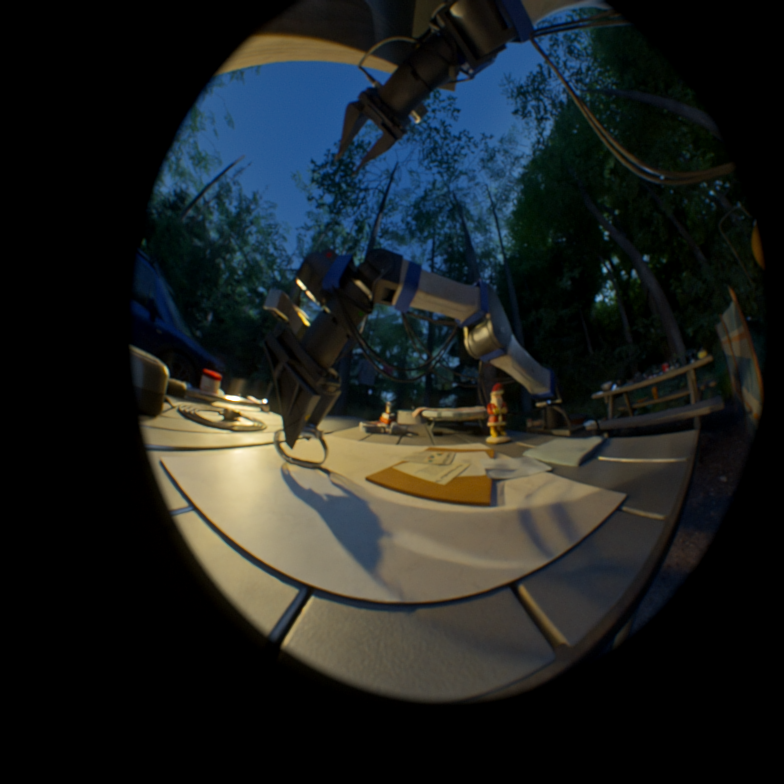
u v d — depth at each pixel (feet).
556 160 12.252
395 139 0.489
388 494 0.409
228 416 0.499
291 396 0.446
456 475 0.575
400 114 0.444
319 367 0.507
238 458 0.219
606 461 0.401
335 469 0.493
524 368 1.151
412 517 0.308
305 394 0.470
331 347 0.595
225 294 18.497
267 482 0.221
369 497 0.367
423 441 1.362
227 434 0.357
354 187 14.216
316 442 0.752
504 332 1.035
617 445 0.481
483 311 1.003
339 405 8.010
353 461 0.634
